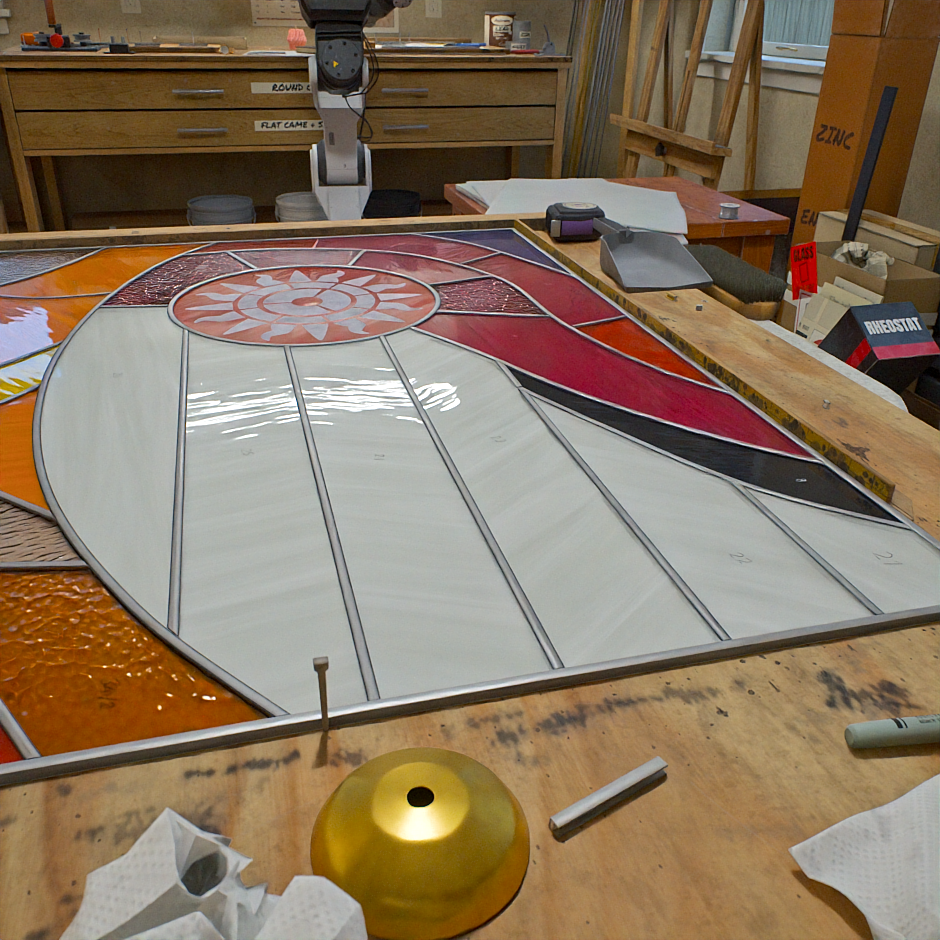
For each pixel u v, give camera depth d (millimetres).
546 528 563
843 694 438
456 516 575
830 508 587
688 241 2159
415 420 705
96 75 2964
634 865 349
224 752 398
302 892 259
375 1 3003
